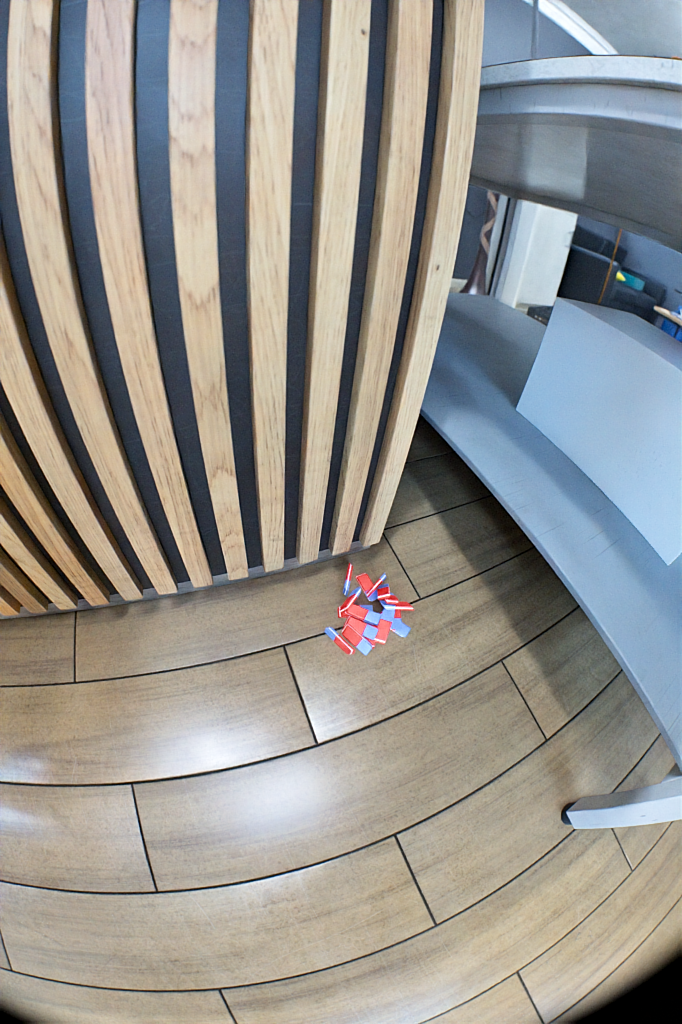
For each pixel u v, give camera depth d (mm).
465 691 448
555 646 486
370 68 177
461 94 185
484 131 416
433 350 360
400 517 722
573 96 159
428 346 355
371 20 145
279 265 258
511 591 581
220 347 288
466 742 385
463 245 2218
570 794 286
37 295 206
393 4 129
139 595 480
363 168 237
